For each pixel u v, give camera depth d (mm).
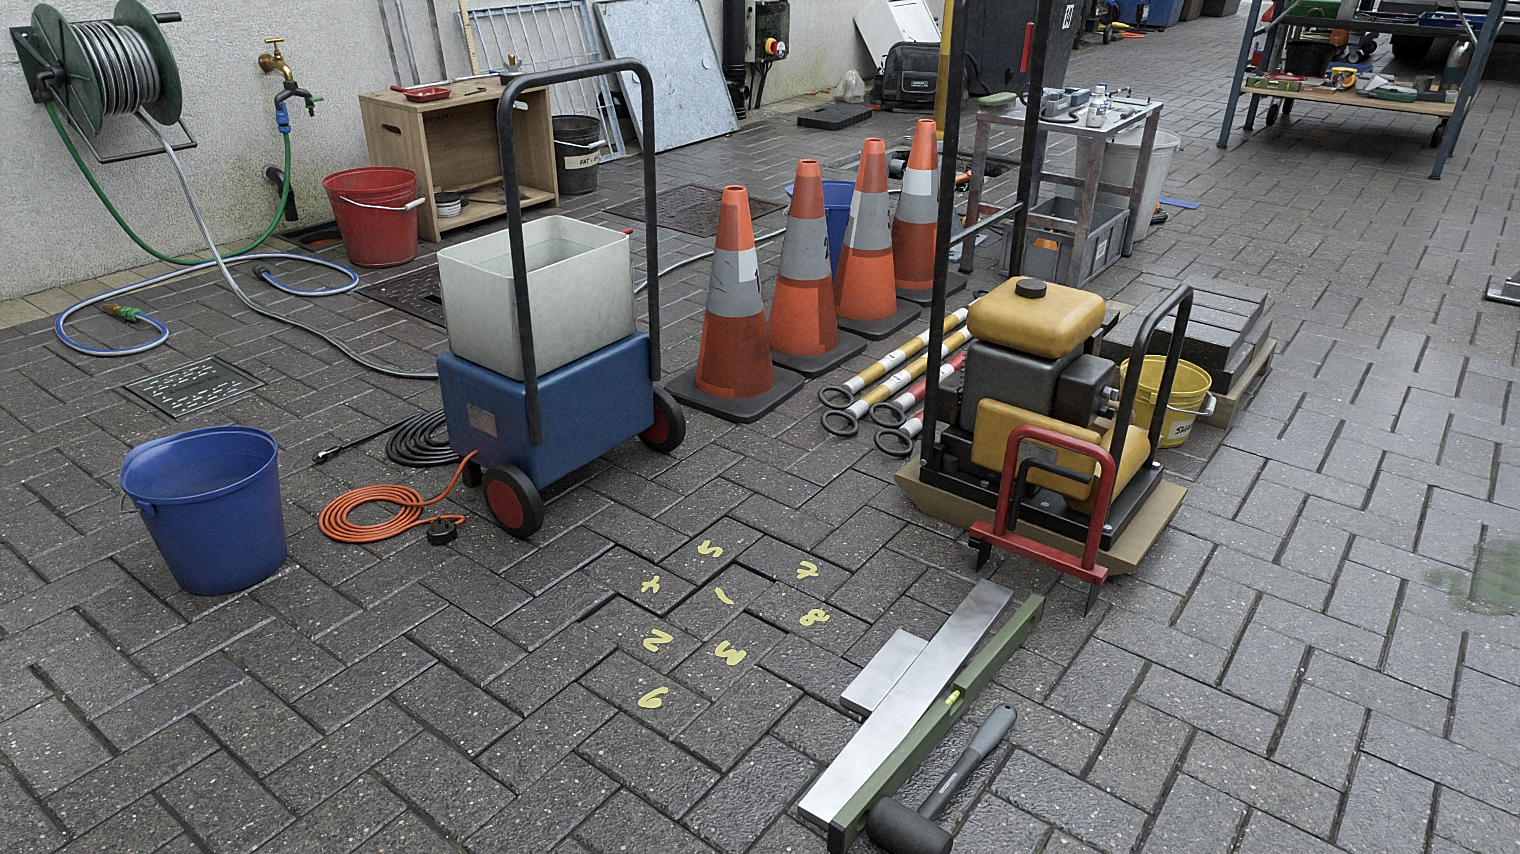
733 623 1653
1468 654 1597
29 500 1939
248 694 1488
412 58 3527
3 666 1535
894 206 3757
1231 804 1332
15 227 2797
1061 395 1733
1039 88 1785
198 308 2806
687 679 1536
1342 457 2143
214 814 1300
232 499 1606
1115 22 8421
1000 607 1658
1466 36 4252
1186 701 1499
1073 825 1299
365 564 1772
